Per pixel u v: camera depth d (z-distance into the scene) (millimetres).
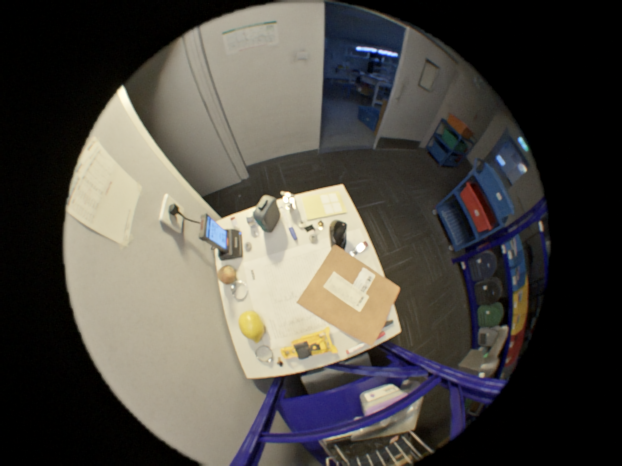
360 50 2169
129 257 135
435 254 1299
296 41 358
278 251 487
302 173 1642
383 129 1455
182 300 264
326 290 439
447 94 617
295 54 502
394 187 1586
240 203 1523
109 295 67
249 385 343
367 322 393
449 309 1079
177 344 185
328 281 448
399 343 1029
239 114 963
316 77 775
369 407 233
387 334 389
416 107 1030
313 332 402
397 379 323
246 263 474
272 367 362
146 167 181
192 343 232
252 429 136
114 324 56
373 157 1766
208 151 1065
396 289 432
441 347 937
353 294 432
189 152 962
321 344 350
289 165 1694
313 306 425
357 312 410
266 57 479
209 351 274
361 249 476
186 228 358
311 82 825
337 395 321
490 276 698
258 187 1588
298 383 852
